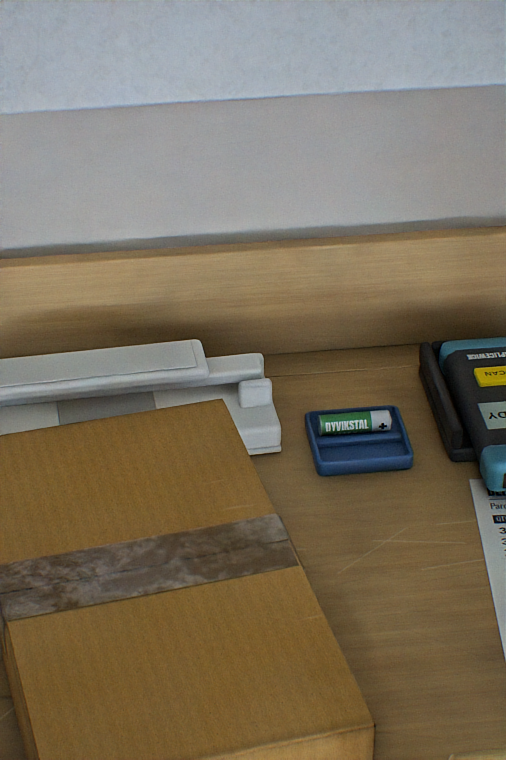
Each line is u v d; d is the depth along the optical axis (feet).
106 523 3.179
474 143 3.945
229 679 2.828
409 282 4.005
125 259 3.879
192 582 3.035
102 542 3.132
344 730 2.735
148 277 3.909
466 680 3.145
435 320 4.076
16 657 2.877
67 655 2.880
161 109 3.798
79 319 3.950
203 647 2.894
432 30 3.363
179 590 3.018
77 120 3.788
